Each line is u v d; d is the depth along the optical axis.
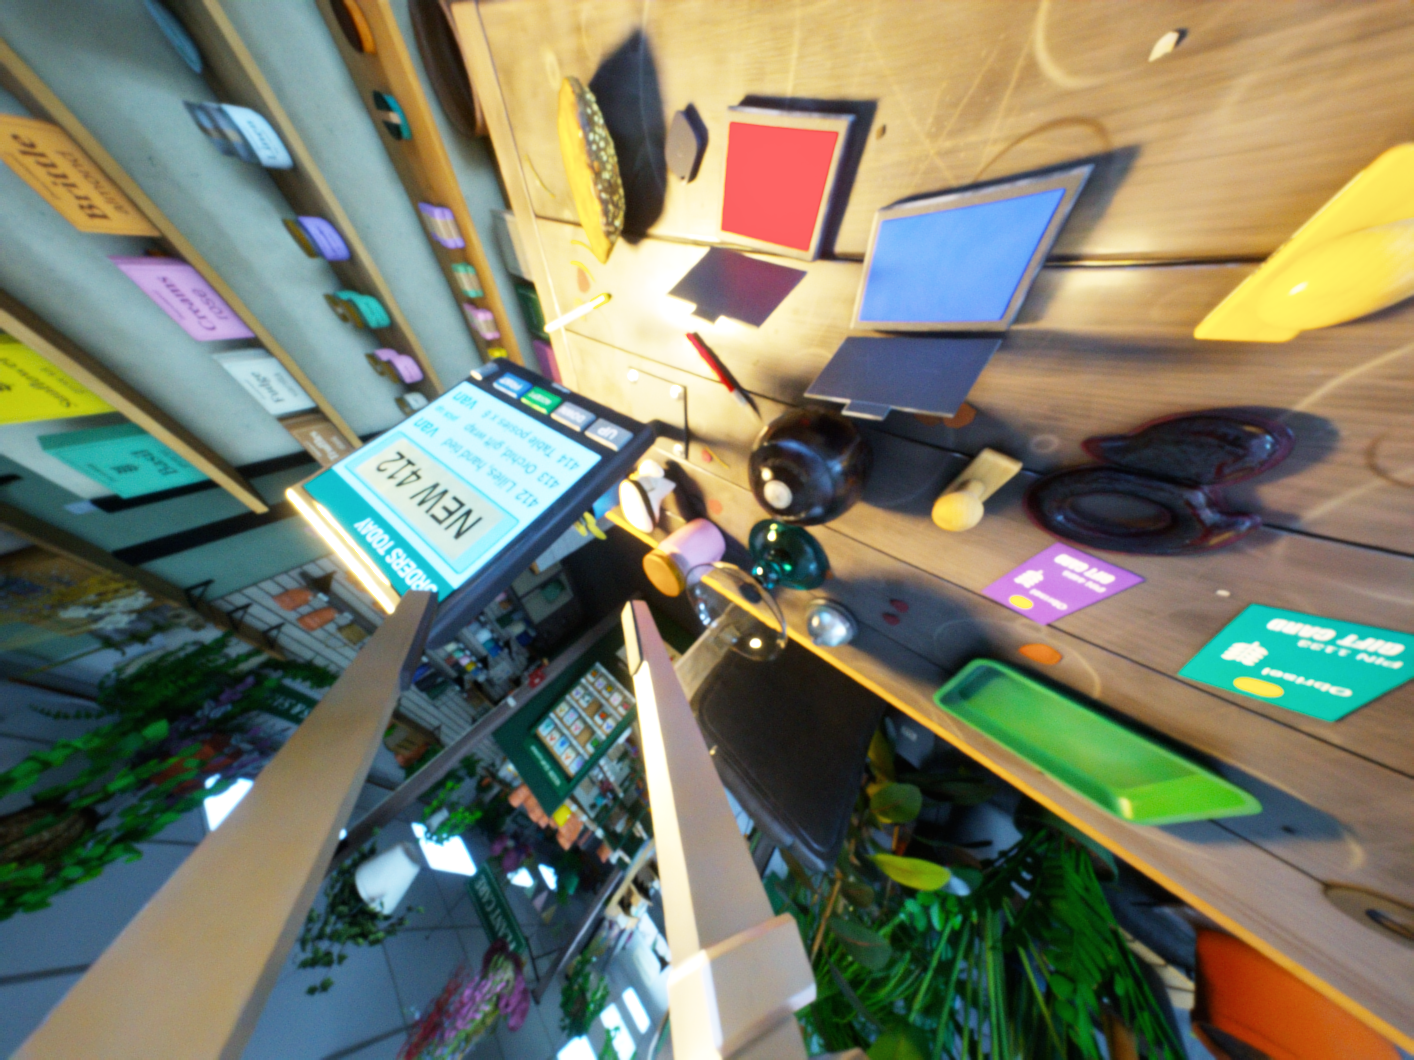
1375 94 0.200
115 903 1.988
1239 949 1.432
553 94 0.429
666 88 0.353
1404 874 0.346
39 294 1.137
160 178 1.170
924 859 2.281
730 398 0.476
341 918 1.859
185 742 2.090
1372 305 0.179
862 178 0.296
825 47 0.280
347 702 0.098
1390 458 0.240
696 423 0.541
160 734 1.726
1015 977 2.330
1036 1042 2.068
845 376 0.311
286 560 3.090
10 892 1.414
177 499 2.610
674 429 0.571
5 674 2.334
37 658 2.607
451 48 1.373
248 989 0.068
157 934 0.070
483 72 0.475
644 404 0.586
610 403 0.656
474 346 1.787
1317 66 0.202
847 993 1.269
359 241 1.168
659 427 0.579
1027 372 0.292
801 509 0.349
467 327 1.738
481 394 0.458
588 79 0.396
